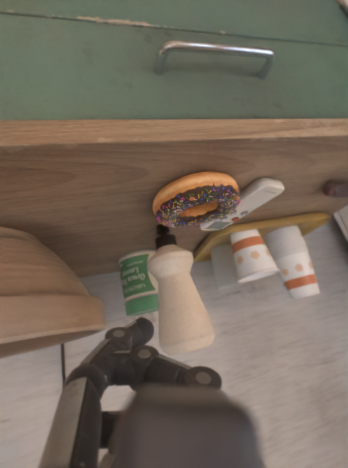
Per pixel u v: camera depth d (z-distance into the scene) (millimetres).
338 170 371
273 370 600
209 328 332
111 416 147
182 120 247
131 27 315
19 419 471
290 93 328
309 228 593
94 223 351
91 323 276
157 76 288
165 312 339
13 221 300
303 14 428
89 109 248
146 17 331
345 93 355
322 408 588
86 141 214
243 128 260
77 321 256
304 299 692
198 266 667
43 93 244
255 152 282
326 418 581
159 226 400
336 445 563
